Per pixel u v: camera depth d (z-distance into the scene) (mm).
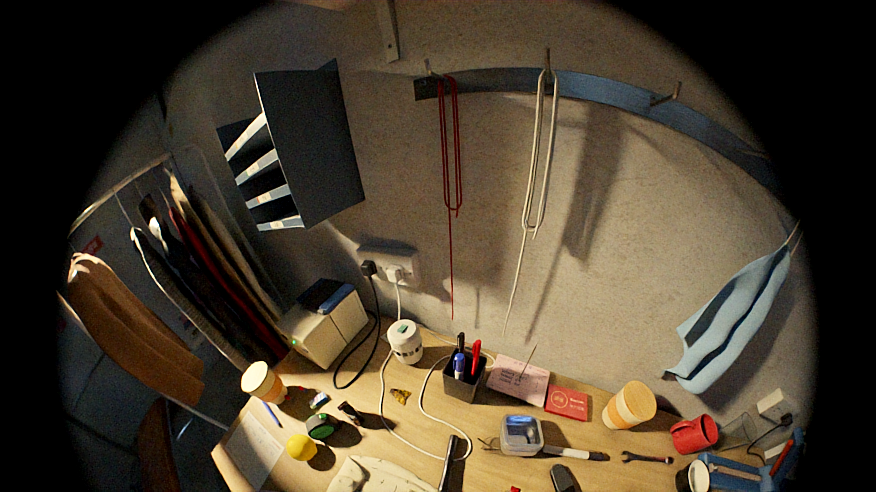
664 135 95
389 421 446
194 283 348
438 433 423
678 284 208
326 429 398
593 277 296
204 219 381
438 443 409
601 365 418
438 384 497
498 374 484
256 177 297
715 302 158
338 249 552
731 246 112
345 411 421
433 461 386
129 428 659
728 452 226
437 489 337
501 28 80
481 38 99
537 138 171
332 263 618
